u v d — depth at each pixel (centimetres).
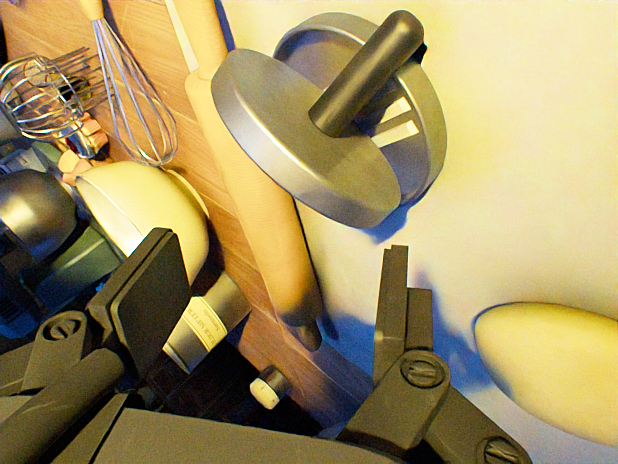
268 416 480.7
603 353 24.0
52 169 110.3
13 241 869.4
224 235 65.5
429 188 30.4
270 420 486.5
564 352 25.1
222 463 8.2
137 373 14.0
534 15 19.6
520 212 26.5
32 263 120.2
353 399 70.9
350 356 60.3
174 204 56.8
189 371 73.5
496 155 25.3
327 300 54.1
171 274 15.6
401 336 11.2
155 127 58.0
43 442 7.8
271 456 8.3
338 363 65.4
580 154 21.9
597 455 36.0
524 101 22.2
